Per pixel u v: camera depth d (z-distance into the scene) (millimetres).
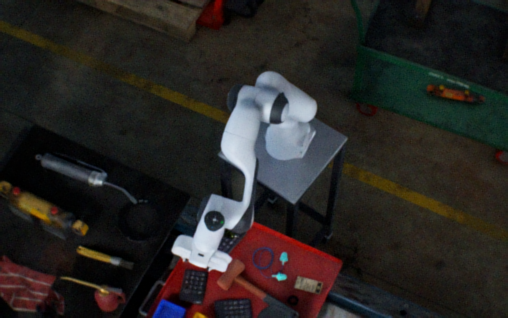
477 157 4625
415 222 4423
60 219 3204
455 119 4517
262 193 4524
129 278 3206
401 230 4401
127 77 4928
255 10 5048
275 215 4455
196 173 4591
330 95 4847
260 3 5139
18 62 5005
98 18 5170
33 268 3227
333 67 4950
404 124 4741
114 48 5044
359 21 4119
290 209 3440
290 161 3469
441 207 4466
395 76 4667
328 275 3214
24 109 4824
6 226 3322
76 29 5128
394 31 4291
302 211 4263
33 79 4935
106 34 5102
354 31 5090
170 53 5016
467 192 4512
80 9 5213
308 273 3220
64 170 3400
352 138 4696
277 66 4957
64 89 4892
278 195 3419
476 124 4499
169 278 3181
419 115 4531
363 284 3195
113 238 3293
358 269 4289
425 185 4537
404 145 4669
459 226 4407
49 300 3154
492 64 4181
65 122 4772
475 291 4214
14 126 4764
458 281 4245
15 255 3256
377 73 4678
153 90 4877
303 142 3504
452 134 4704
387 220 4432
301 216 4451
